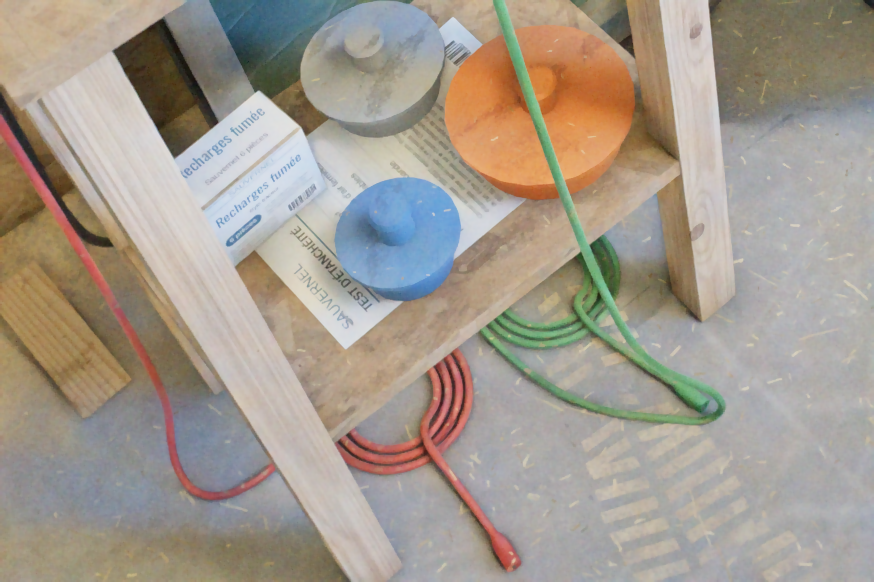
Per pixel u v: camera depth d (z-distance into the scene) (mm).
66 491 1222
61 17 665
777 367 1203
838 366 1196
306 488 1001
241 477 1209
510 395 1219
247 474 1210
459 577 1141
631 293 1257
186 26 1094
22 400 1275
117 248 1091
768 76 1362
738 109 1346
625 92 1062
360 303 1034
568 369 1225
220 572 1167
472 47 1144
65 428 1254
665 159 1069
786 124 1331
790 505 1139
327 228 1072
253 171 1025
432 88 1086
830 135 1318
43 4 671
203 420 1242
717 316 1235
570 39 1092
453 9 1171
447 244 1010
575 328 1240
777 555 1119
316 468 995
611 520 1150
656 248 1278
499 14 810
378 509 1179
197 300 824
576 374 1222
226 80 1142
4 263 1354
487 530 1152
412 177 1045
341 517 1051
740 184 1302
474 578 1139
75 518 1208
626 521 1148
